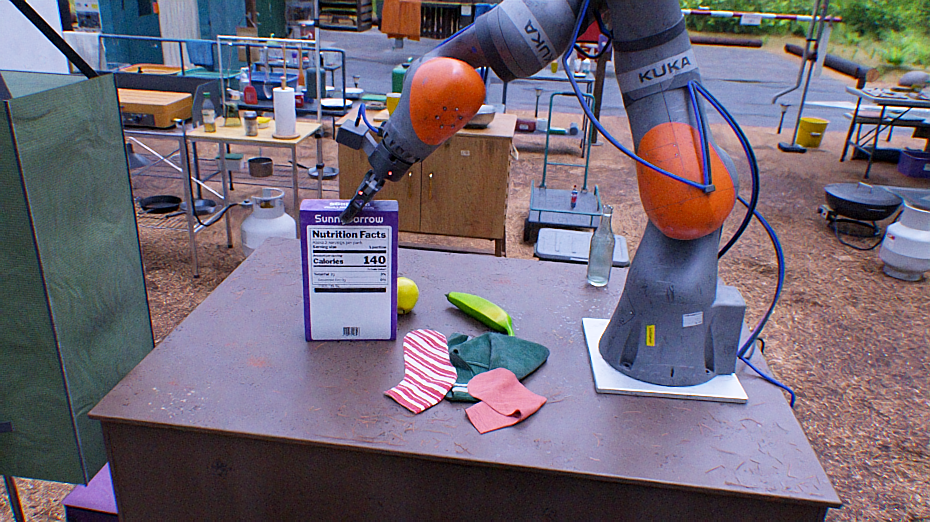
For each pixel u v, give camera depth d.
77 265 1.305
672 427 1.247
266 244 1.935
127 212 1.463
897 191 6.174
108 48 7.308
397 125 1.274
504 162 3.471
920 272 4.328
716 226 1.228
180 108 3.827
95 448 1.423
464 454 1.155
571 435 1.214
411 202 3.617
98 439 1.429
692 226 1.209
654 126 1.214
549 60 1.238
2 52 2.955
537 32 1.190
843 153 7.035
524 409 1.240
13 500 1.918
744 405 1.320
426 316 1.590
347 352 1.433
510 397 1.298
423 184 3.570
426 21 13.756
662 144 1.204
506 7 1.206
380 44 14.422
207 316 1.546
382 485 1.207
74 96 1.259
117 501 1.303
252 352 1.417
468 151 3.473
